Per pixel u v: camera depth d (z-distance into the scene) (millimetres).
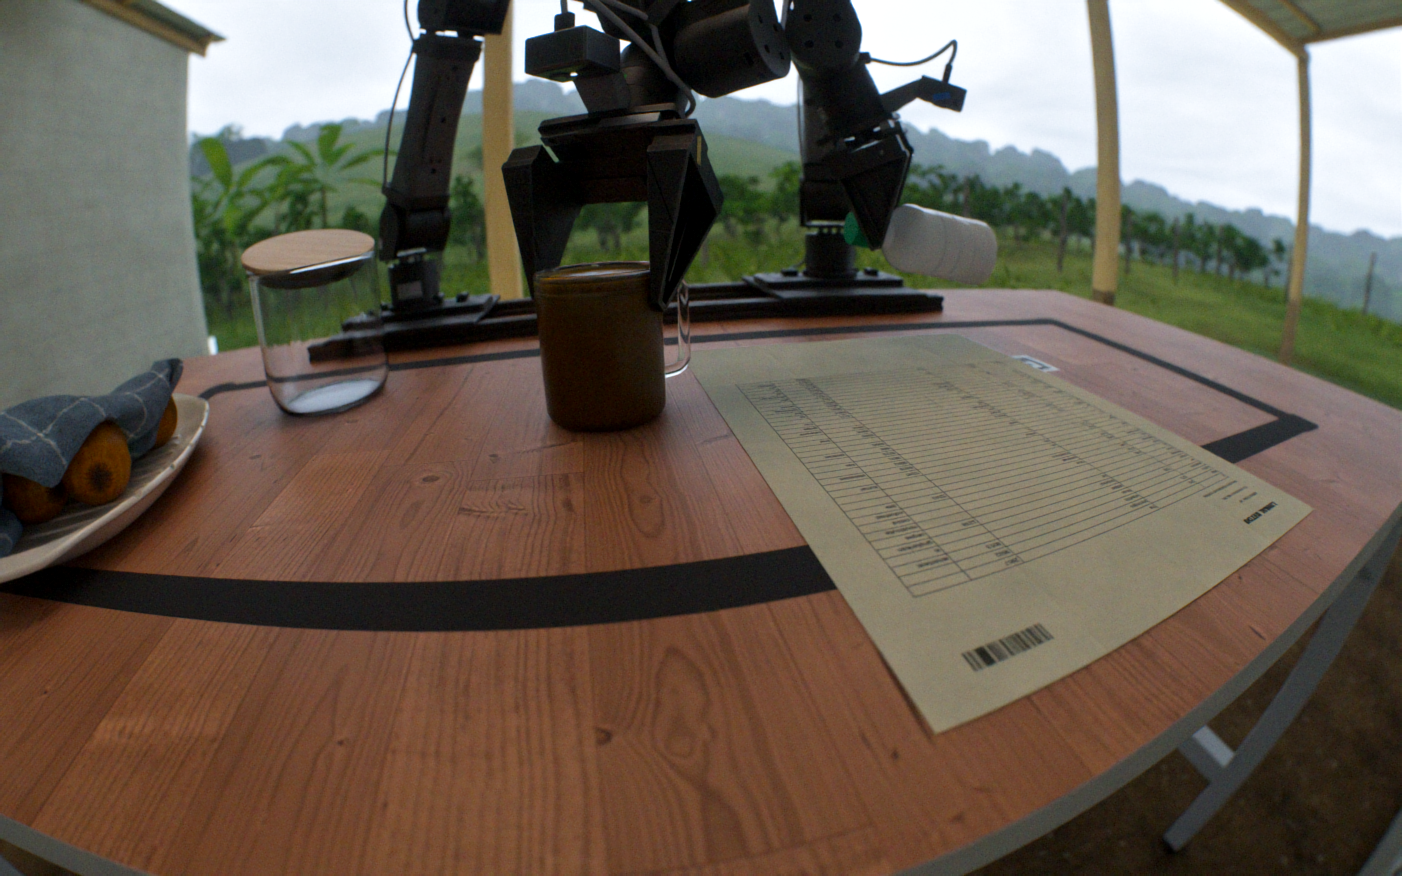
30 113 1057
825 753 128
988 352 497
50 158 1244
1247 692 705
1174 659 129
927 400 380
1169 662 129
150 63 1789
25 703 82
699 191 333
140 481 246
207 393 461
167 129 2092
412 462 307
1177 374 423
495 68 1512
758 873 94
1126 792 620
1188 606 150
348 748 119
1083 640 150
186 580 176
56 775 67
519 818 107
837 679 155
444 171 566
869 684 151
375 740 124
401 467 301
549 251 364
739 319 645
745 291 782
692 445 325
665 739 136
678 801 116
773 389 412
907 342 535
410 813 103
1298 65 1944
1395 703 465
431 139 526
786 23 365
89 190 1550
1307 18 1640
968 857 98
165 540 202
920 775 116
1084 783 100
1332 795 397
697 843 103
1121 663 136
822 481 277
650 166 305
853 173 439
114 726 94
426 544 227
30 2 848
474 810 108
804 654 167
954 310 698
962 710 134
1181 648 133
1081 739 113
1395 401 2079
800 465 295
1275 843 389
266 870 74
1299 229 2342
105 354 1782
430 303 624
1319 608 138
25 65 947
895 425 340
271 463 301
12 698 81
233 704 122
